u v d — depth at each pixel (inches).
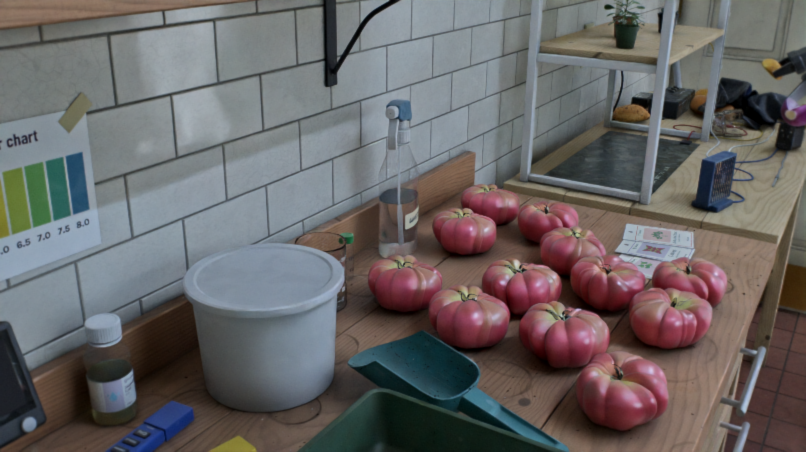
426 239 51.91
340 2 44.22
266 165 41.42
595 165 70.79
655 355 38.31
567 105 81.12
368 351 36.05
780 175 69.26
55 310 31.72
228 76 37.64
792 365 104.92
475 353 38.26
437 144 57.77
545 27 71.57
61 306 31.93
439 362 34.76
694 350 38.81
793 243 116.77
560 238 46.30
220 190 38.75
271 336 31.82
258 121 40.16
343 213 48.74
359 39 46.56
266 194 41.98
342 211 48.59
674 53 60.12
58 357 32.08
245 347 31.96
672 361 37.80
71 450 30.75
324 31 43.40
